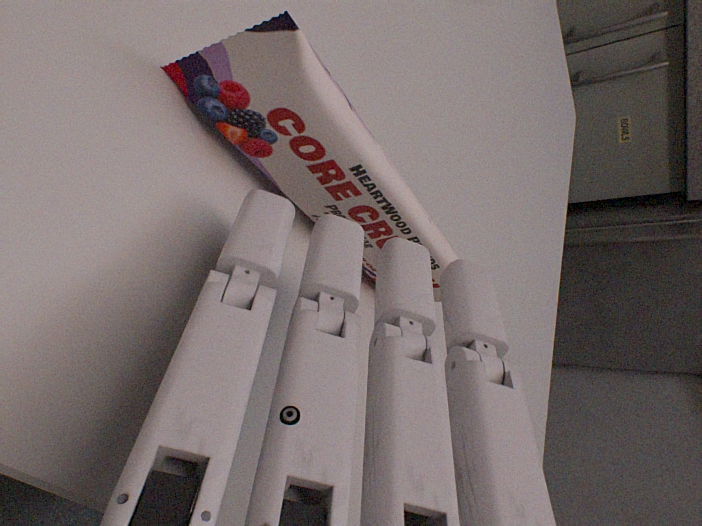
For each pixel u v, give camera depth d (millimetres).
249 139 136
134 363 117
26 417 98
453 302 126
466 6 342
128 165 119
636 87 953
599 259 1184
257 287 111
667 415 1478
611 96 982
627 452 1464
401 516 77
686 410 1465
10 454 95
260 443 152
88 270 109
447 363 117
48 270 102
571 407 1619
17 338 97
